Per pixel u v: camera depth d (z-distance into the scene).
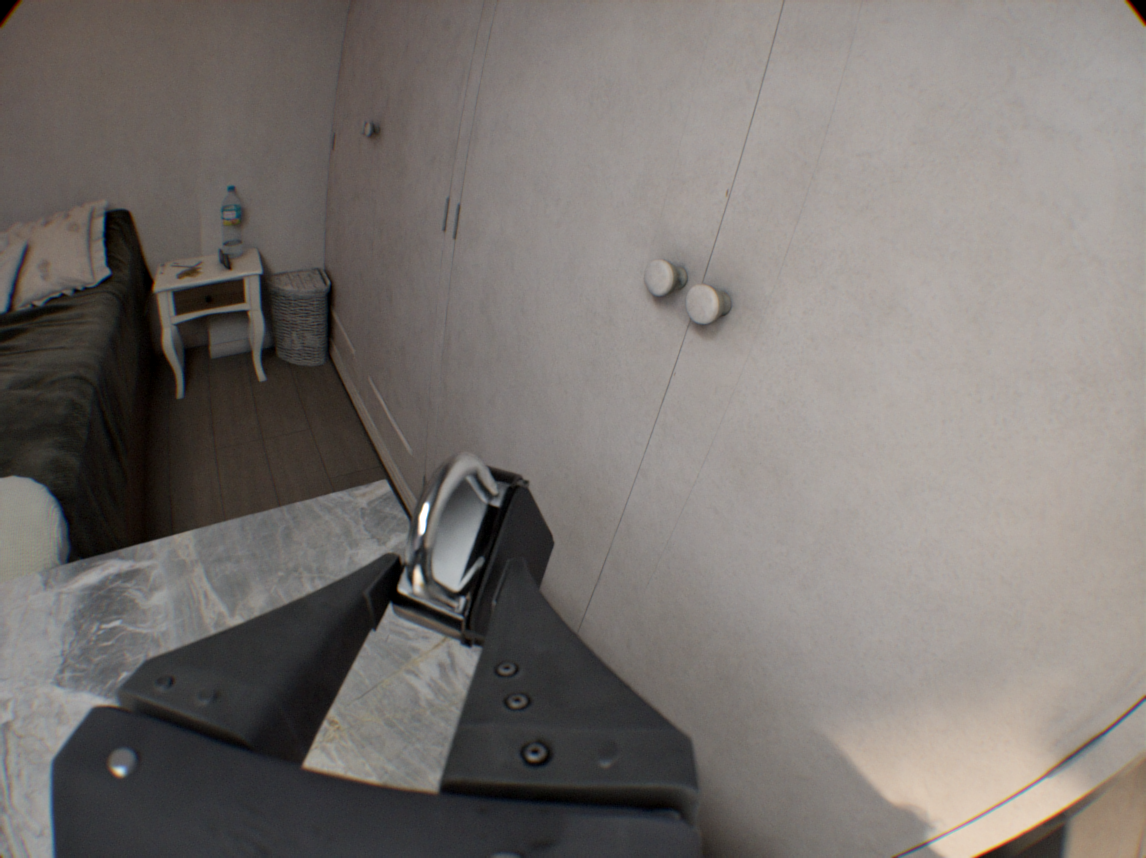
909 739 0.437
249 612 0.432
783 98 0.424
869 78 0.347
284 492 1.610
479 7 0.801
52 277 1.170
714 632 0.667
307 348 2.150
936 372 0.380
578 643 0.106
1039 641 0.317
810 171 0.429
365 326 1.732
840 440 0.474
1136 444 0.235
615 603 0.842
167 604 0.405
